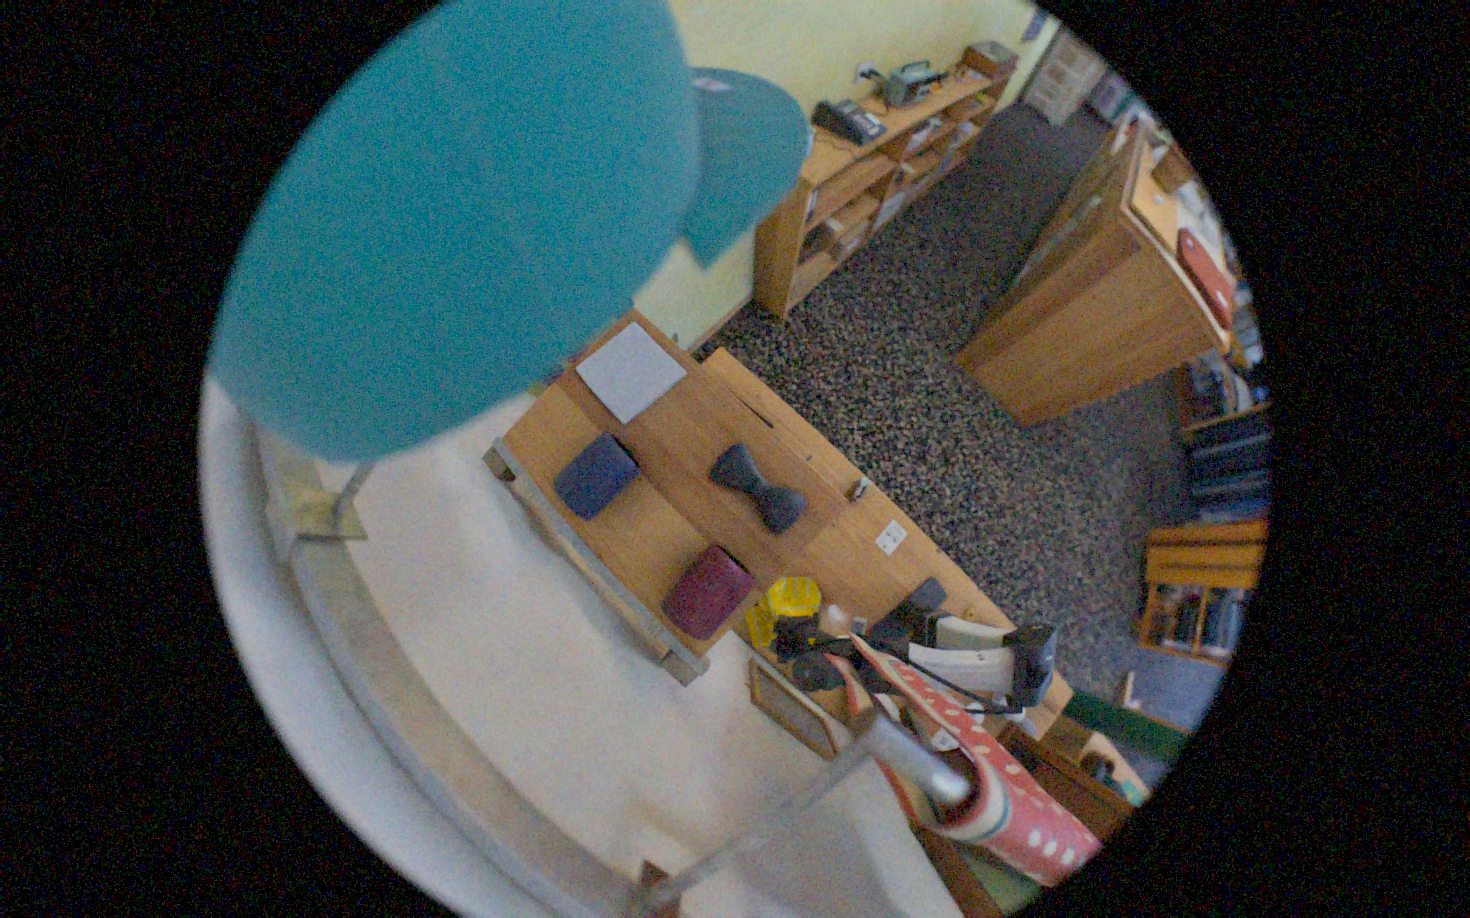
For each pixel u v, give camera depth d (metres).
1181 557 1.290
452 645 0.189
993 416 1.801
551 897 0.075
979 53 1.133
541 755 0.173
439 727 0.106
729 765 0.313
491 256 0.057
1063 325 1.157
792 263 1.434
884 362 1.860
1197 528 1.217
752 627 0.780
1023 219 2.100
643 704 0.311
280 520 0.100
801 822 0.286
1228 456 1.228
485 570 0.286
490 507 0.381
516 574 0.325
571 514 0.422
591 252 0.074
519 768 0.152
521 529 0.407
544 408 0.448
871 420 1.800
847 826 0.325
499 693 0.190
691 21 0.501
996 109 2.358
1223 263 0.652
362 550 0.174
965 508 1.710
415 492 0.273
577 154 0.056
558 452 0.436
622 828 0.162
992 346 1.570
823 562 0.811
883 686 0.464
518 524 0.410
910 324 1.904
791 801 0.110
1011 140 2.324
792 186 0.121
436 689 0.152
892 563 0.807
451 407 0.074
